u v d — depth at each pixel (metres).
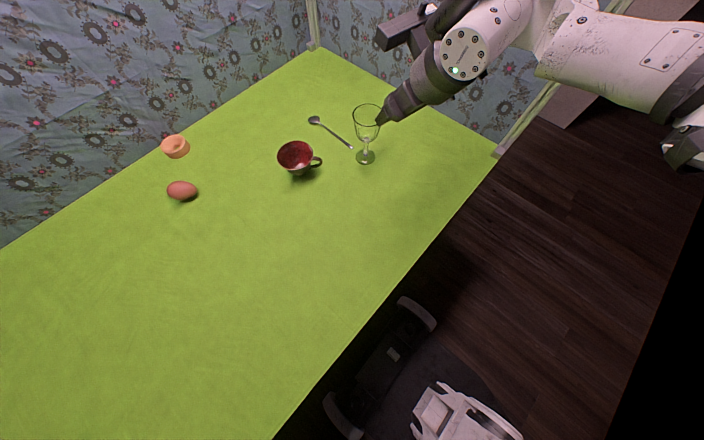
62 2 0.515
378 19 0.789
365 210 0.714
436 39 0.352
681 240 1.391
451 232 1.446
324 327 0.584
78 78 0.599
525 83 0.632
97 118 0.671
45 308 0.619
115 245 0.687
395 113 0.468
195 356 0.565
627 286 1.293
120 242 0.690
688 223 1.433
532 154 1.670
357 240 0.675
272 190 0.751
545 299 1.276
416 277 1.340
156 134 0.807
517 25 0.292
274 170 0.782
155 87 0.726
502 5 0.280
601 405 1.084
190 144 0.837
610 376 1.128
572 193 1.536
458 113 0.823
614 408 1.079
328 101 0.909
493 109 0.734
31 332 0.596
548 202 1.513
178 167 0.797
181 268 0.654
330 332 0.580
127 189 0.765
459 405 0.644
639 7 1.191
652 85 0.226
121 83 0.664
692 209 1.470
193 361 0.561
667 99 0.222
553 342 1.192
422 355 1.035
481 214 1.490
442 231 1.450
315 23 0.969
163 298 0.622
